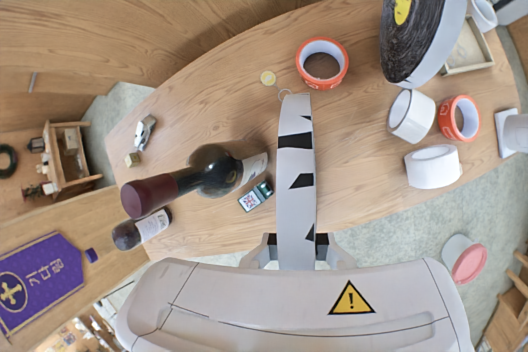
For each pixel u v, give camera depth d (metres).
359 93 0.323
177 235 0.515
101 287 1.052
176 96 0.424
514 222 0.684
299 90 0.352
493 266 0.803
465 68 0.211
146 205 0.122
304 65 0.338
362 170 0.352
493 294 0.803
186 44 0.500
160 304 0.080
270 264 1.343
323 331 0.067
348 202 0.372
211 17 0.420
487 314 0.831
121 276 1.284
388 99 0.309
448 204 0.914
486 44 0.166
